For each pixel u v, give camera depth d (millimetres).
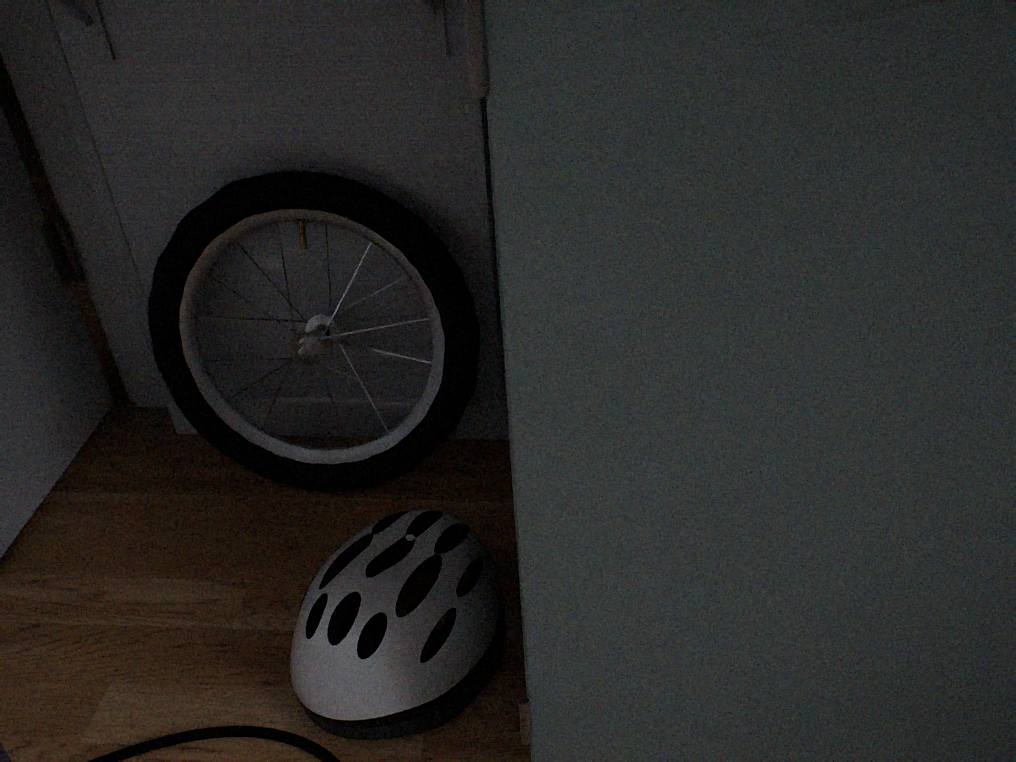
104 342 1524
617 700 704
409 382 1245
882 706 678
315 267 1156
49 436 1217
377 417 1269
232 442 1178
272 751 914
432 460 1247
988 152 442
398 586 895
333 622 882
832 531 587
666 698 697
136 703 967
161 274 1106
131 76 1039
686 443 558
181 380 1154
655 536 604
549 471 580
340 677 859
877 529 583
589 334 519
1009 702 663
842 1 410
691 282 495
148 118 1065
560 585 638
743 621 642
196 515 1186
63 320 1243
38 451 1194
